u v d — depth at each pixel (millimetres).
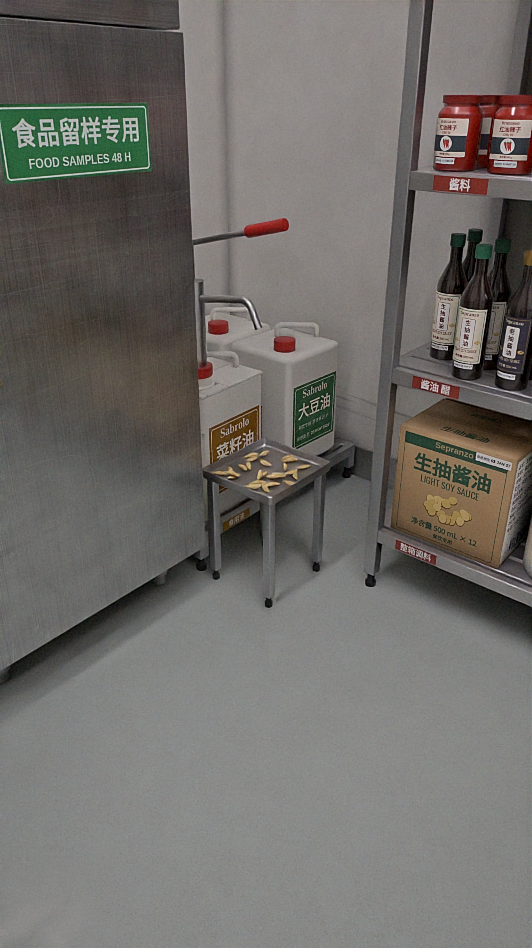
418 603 1801
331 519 2155
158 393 1497
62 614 1478
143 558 1618
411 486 1690
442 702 1508
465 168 1360
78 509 1424
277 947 1074
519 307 1375
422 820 1263
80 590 1497
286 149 2137
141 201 1314
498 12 1642
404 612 1769
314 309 2282
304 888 1154
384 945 1077
